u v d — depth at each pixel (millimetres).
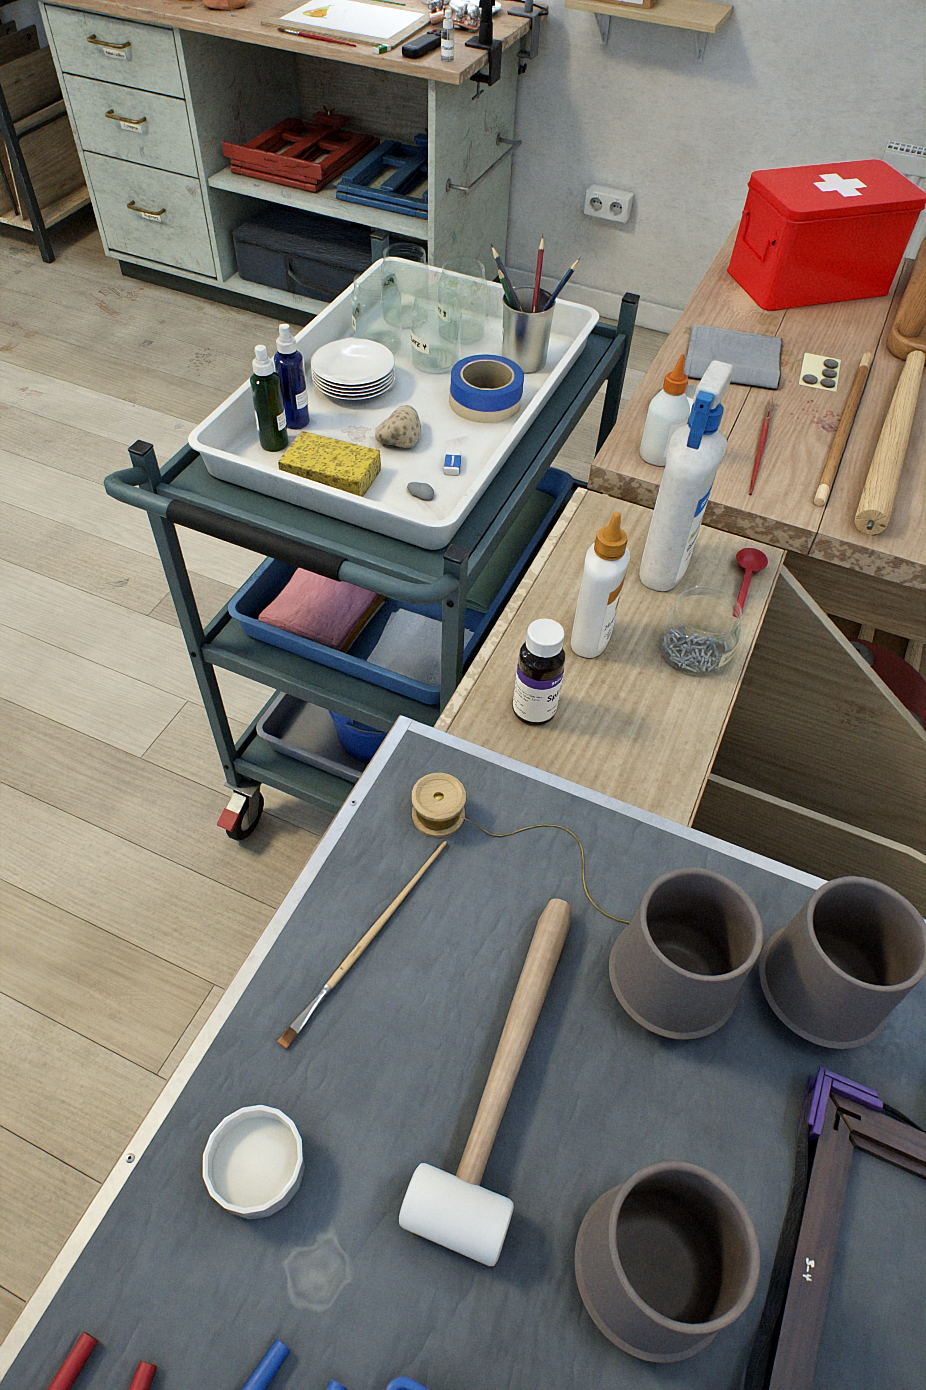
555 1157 610
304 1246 575
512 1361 541
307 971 684
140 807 1807
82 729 1919
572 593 1079
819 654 1208
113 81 2536
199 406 2633
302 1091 631
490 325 1433
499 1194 596
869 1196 602
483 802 780
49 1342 541
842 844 1239
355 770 1570
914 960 607
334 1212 587
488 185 2673
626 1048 656
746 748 1396
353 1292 560
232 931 1654
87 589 2170
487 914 717
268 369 1136
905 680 1753
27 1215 1368
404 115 2799
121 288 3024
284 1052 647
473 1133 597
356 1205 590
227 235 2811
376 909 717
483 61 2206
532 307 1321
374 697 1357
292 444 1180
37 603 2137
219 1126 588
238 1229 579
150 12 2323
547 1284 566
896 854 1208
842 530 1163
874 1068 653
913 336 1398
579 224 2834
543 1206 592
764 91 2391
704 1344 528
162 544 1231
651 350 2887
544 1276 568
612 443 1261
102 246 3194
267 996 672
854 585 1244
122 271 3063
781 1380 528
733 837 1330
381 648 1403
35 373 2710
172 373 2731
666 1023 631
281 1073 638
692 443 930
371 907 717
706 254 2739
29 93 2950
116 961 1613
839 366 1396
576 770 924
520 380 1264
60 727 1921
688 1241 572
